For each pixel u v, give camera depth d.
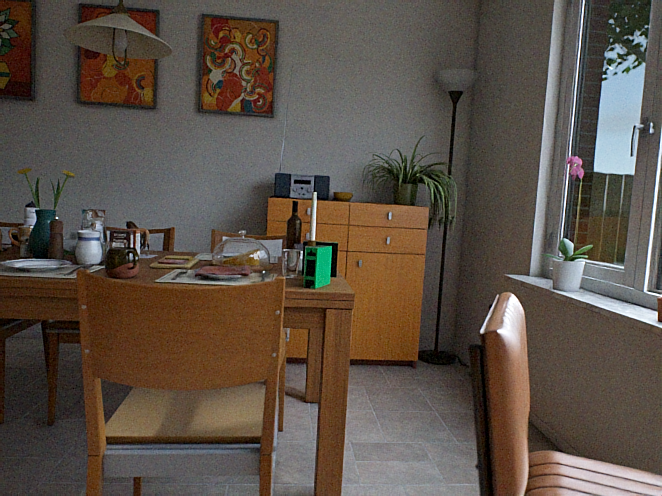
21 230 2.136
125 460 1.107
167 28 3.242
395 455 2.033
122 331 1.008
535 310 2.463
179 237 3.373
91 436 1.075
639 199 1.862
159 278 1.612
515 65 2.819
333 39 3.344
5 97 3.153
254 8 3.280
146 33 1.798
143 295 0.988
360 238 3.030
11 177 3.240
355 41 3.358
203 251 3.396
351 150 3.423
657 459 1.618
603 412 1.904
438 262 3.552
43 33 3.177
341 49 3.354
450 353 3.549
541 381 2.372
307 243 1.869
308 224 2.993
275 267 2.085
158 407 1.315
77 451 1.916
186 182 3.344
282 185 3.112
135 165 3.304
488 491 0.829
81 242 1.817
